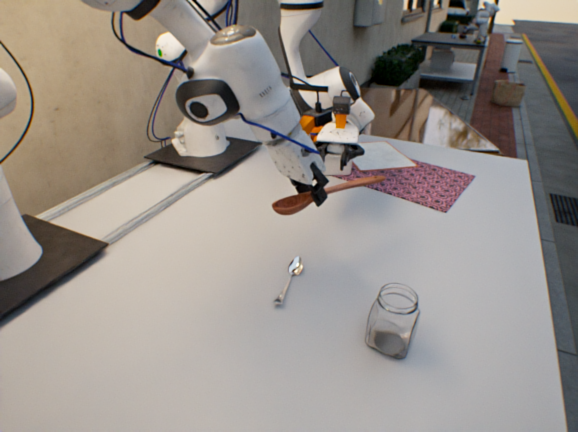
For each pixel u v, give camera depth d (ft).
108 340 2.159
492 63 28.421
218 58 1.884
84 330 2.218
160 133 5.575
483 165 4.361
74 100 4.239
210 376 1.969
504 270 2.731
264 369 2.010
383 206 3.519
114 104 4.737
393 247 2.967
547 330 2.244
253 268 2.733
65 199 4.415
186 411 1.801
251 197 3.645
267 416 1.786
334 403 1.846
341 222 3.274
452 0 44.752
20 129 3.778
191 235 3.084
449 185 3.875
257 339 2.183
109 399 1.845
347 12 11.416
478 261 2.821
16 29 3.528
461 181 3.959
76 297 2.454
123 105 4.865
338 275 2.675
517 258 2.854
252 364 2.036
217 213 3.384
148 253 2.871
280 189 3.792
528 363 2.043
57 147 4.183
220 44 1.845
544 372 1.993
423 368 2.020
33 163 3.977
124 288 2.535
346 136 3.152
